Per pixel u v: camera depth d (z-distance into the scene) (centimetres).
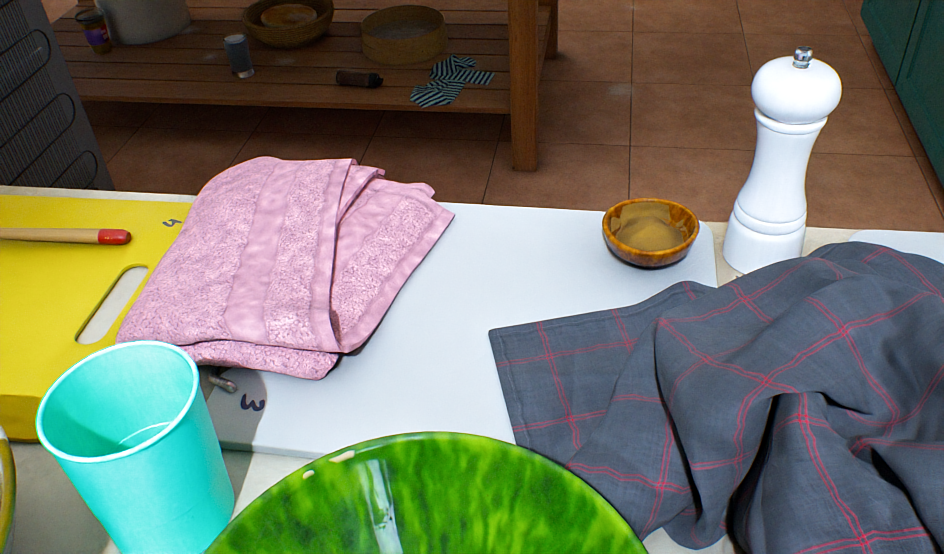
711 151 244.1
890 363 37.0
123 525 40.2
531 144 235.0
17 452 49.6
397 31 267.6
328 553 37.5
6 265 63.2
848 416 37.6
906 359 36.2
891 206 218.8
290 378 52.0
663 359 43.3
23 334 57.1
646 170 238.2
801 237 56.7
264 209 60.7
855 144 242.7
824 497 32.8
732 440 37.4
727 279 58.1
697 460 38.2
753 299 46.3
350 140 260.5
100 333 57.4
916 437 34.2
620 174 237.4
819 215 217.5
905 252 58.1
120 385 43.3
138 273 62.3
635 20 318.4
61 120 176.4
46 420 39.1
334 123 269.4
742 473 39.3
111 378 42.8
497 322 54.9
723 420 36.8
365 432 48.3
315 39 270.0
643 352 46.5
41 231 64.3
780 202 54.7
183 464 39.5
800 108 49.5
